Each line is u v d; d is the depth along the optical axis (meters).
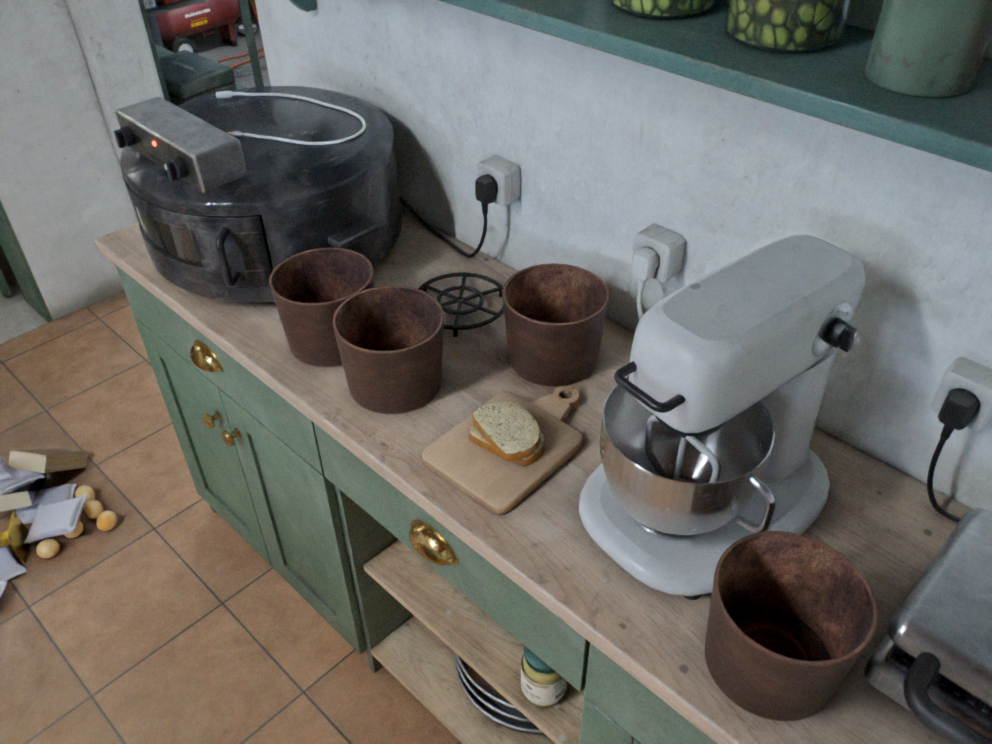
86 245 2.870
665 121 1.189
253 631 1.971
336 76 1.704
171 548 2.157
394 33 1.514
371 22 1.544
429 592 1.601
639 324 0.902
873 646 0.975
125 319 2.907
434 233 1.675
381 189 1.481
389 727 1.792
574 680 1.141
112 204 2.871
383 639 1.842
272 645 1.942
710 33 0.927
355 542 1.597
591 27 0.945
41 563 2.124
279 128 1.503
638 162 1.259
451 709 1.718
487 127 1.457
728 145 1.136
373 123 1.523
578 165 1.348
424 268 1.585
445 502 1.146
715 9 0.990
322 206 1.382
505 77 1.369
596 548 1.085
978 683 0.813
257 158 1.416
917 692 0.811
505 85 1.378
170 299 1.518
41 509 2.192
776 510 1.084
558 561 1.070
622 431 1.093
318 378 1.345
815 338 0.944
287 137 1.476
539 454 1.180
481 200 1.457
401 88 1.575
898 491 1.155
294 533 1.770
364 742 1.767
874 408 1.171
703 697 0.929
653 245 1.257
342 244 1.406
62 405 2.574
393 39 1.524
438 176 1.622
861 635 0.875
